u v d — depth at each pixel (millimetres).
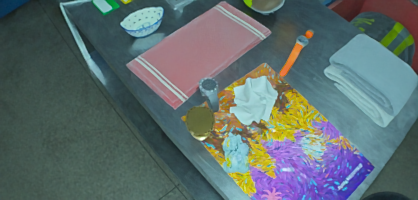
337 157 701
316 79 828
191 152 713
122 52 883
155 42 903
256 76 832
